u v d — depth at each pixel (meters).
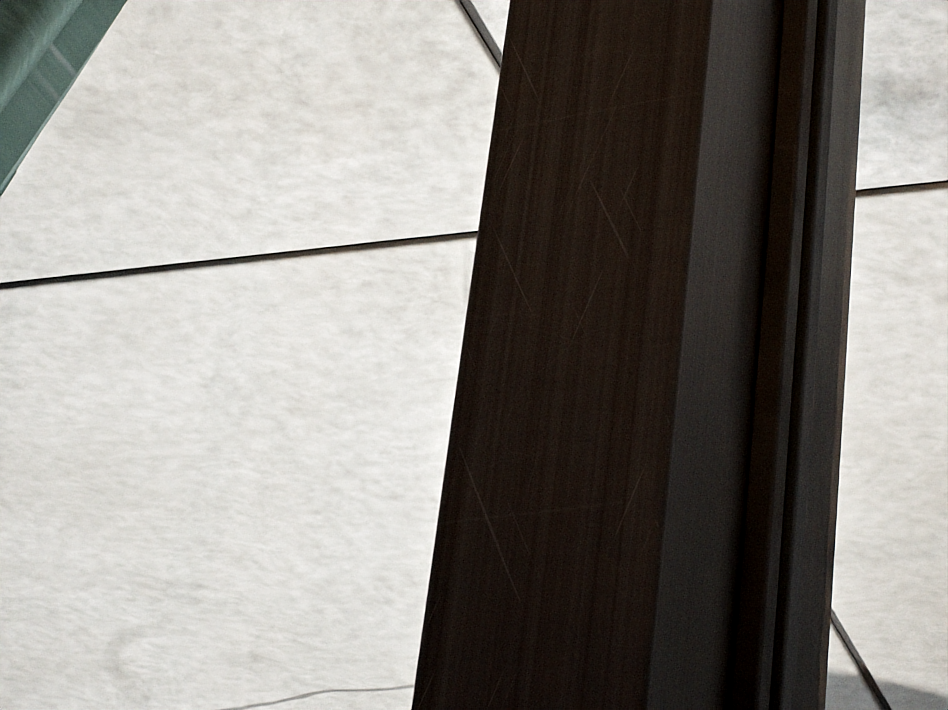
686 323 0.500
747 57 0.555
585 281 0.509
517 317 0.511
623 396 0.493
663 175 0.515
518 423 0.498
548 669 0.470
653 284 0.503
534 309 0.510
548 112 0.534
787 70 0.575
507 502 0.491
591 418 0.493
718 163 0.528
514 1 0.552
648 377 0.493
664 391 0.490
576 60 0.538
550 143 0.530
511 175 0.529
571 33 0.542
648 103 0.526
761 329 0.544
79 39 0.051
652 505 0.479
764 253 0.554
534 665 0.471
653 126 0.522
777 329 0.542
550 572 0.480
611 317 0.503
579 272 0.511
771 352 0.540
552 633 0.473
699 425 0.502
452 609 0.483
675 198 0.511
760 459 0.528
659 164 0.517
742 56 0.551
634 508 0.480
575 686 0.466
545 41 0.543
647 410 0.489
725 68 0.539
